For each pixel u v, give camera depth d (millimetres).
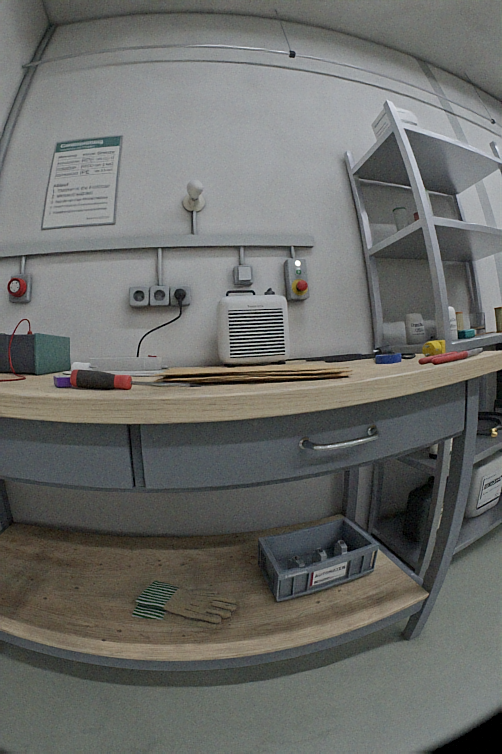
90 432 432
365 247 1185
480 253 1090
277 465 448
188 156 1219
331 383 424
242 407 404
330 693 268
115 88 1256
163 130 1232
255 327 947
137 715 219
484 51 1216
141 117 1236
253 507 1024
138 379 645
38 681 255
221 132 1253
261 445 451
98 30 1332
